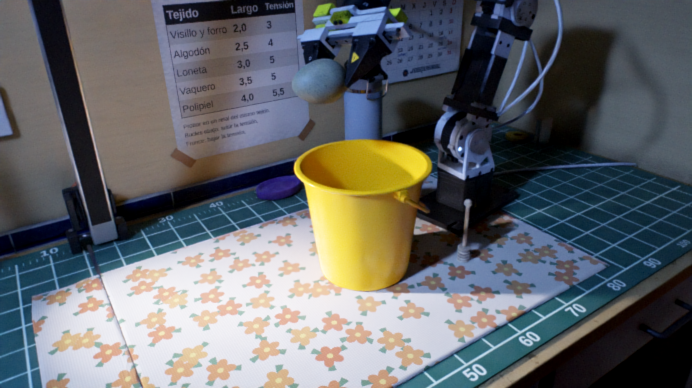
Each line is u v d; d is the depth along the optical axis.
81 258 0.850
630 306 0.720
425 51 1.261
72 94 0.733
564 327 0.675
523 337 0.659
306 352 0.641
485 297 0.733
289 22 1.037
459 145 0.886
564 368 0.696
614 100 1.177
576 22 1.206
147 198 0.987
